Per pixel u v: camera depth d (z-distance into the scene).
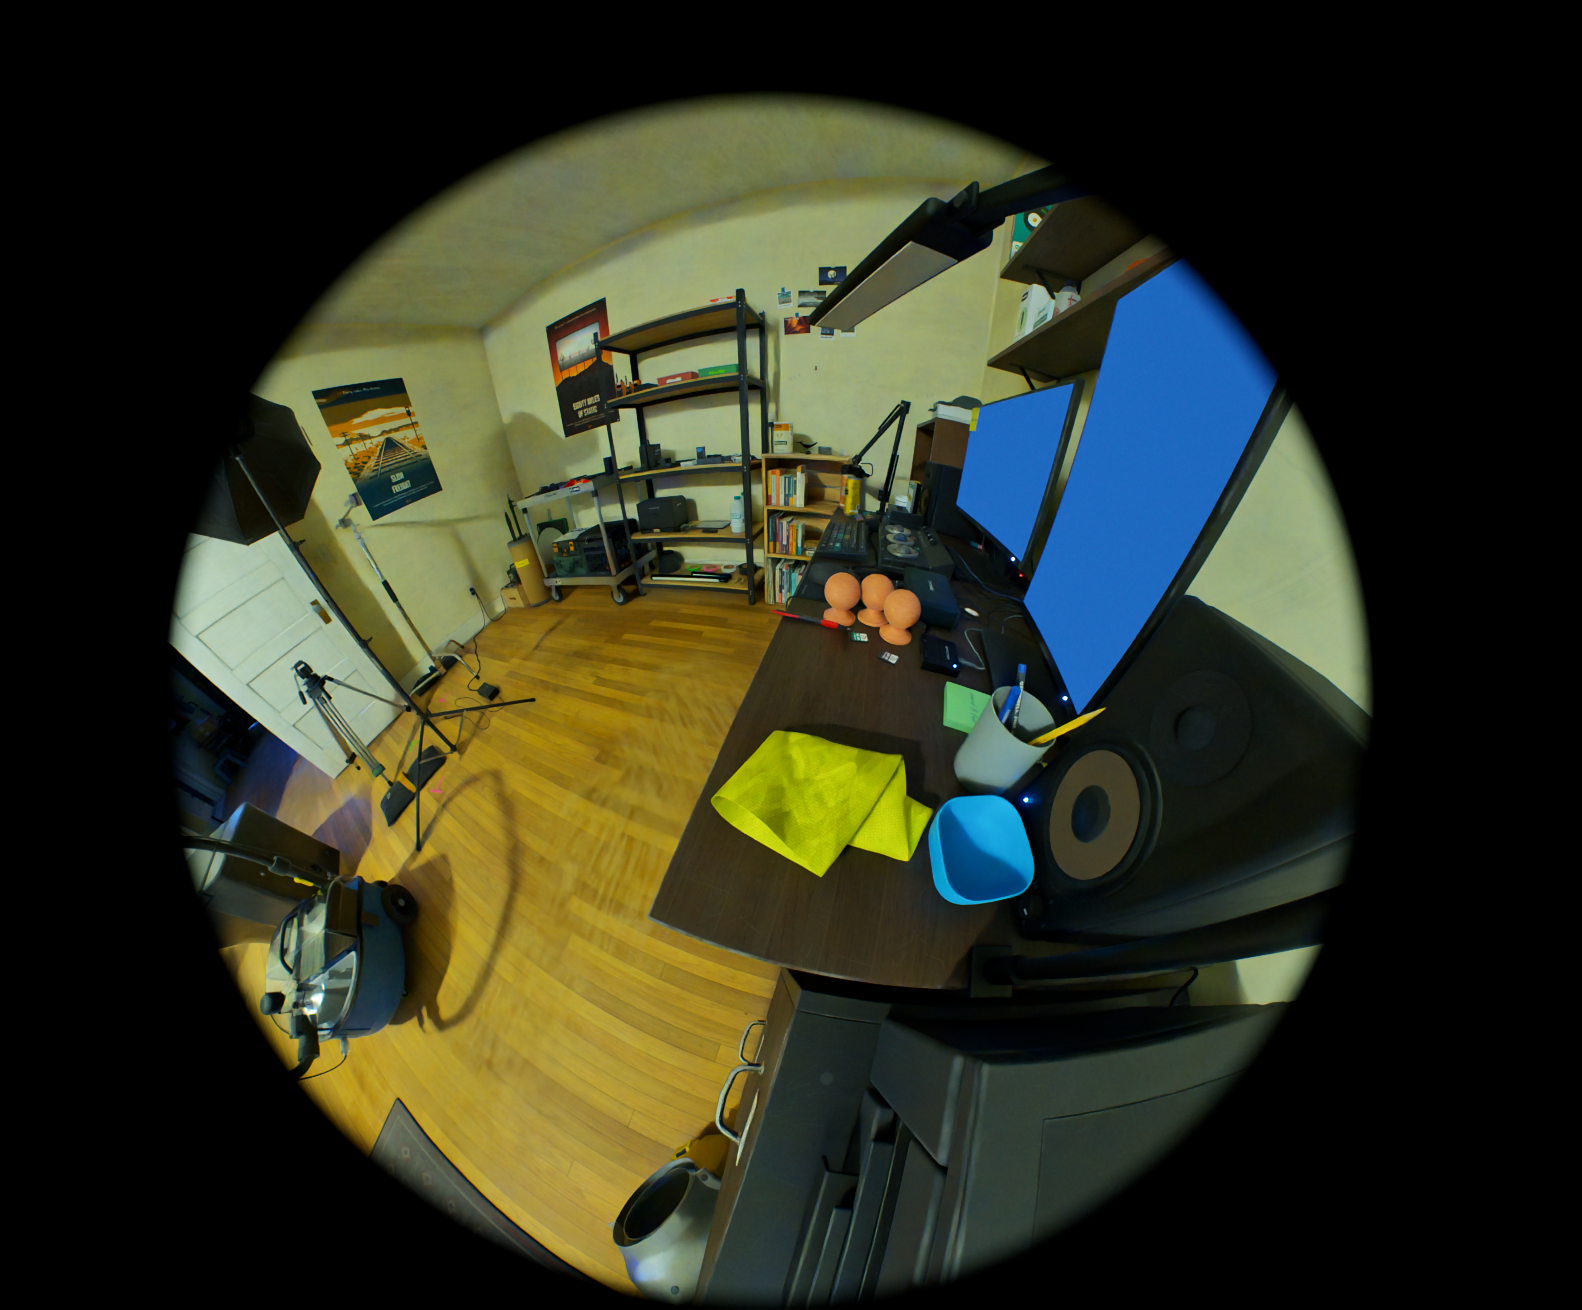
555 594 2.197
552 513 2.211
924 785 0.312
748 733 0.367
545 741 1.264
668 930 0.771
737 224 0.590
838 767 0.286
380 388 0.627
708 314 0.864
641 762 1.202
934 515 0.960
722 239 0.657
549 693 1.490
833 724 0.374
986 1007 0.183
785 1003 0.297
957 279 0.603
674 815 1.049
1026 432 0.374
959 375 0.960
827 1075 0.161
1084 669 0.265
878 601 0.482
